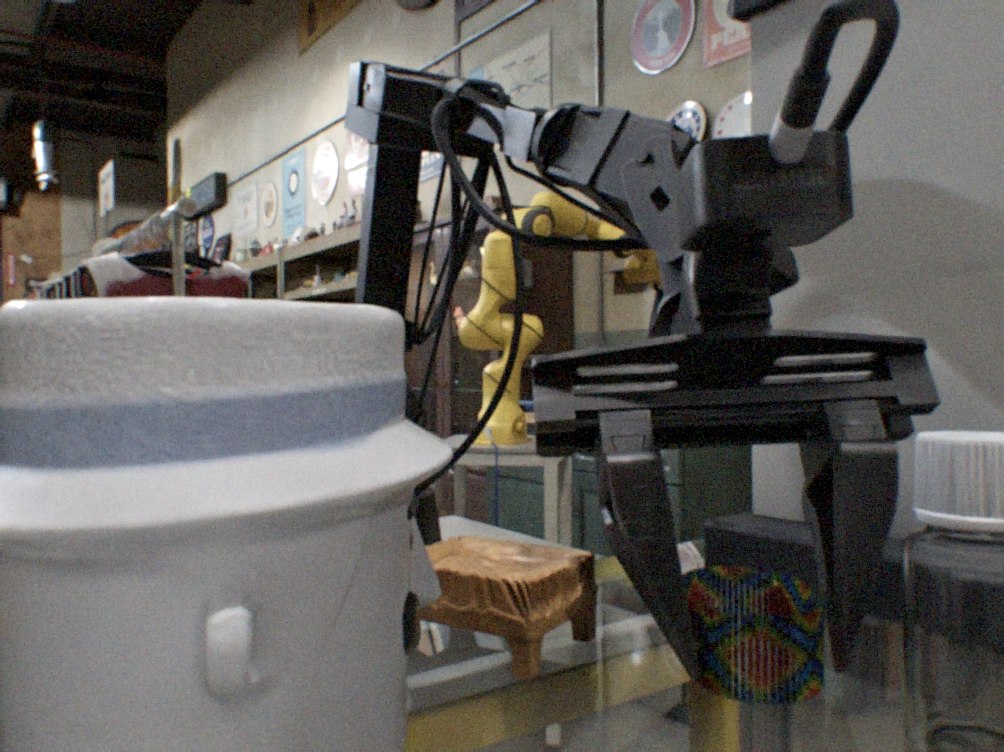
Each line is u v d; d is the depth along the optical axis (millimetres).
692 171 251
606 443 299
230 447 179
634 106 3246
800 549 385
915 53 369
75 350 176
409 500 223
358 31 5241
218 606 171
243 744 180
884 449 285
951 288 357
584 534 2738
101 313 175
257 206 6805
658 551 282
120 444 175
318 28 5738
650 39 3162
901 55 374
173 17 8410
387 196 675
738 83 2836
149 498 167
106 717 175
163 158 11939
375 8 5046
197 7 8188
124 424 175
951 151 357
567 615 312
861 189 391
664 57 3104
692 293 305
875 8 217
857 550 280
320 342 190
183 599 175
